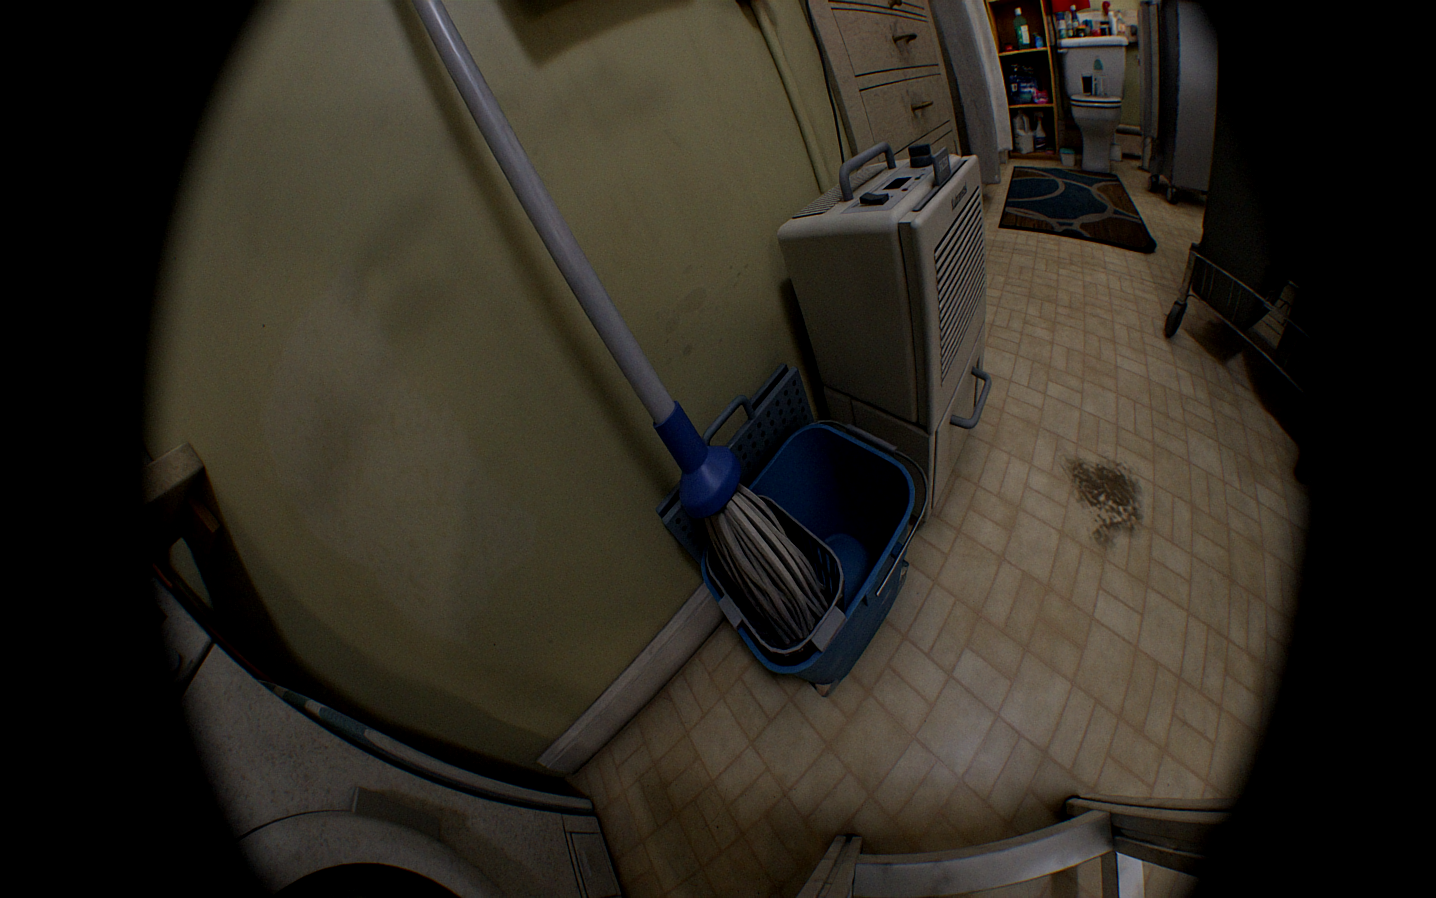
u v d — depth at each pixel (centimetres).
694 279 40.4
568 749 47.9
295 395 12.5
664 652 55.1
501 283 26.8
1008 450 48.4
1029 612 31.6
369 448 20.5
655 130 30.8
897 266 27.4
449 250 22.1
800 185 45.2
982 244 33.9
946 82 61.2
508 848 22.4
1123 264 43.7
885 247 27.1
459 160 19.4
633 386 25.3
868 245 28.8
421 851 10.9
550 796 37.0
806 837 30.2
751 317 47.4
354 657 20.2
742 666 54.2
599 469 40.1
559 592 40.8
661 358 41.0
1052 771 17.0
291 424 12.5
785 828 32.4
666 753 48.3
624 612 48.8
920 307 28.1
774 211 44.0
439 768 22.5
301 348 12.3
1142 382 29.9
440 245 21.2
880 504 43.1
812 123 42.5
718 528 32.2
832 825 29.9
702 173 36.1
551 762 46.4
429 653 28.9
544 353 32.1
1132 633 17.0
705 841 34.9
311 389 14.0
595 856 33.1
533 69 20.1
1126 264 42.8
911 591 46.5
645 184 32.7
